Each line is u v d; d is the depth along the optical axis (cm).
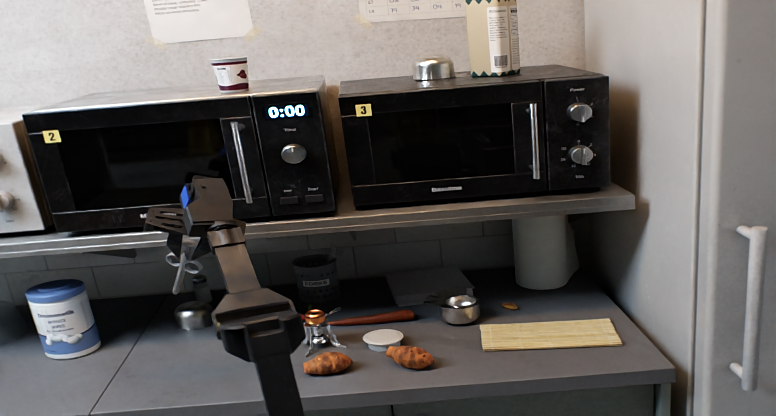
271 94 132.4
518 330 149.4
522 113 137.6
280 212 140.1
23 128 139.7
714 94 110.8
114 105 134.6
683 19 117.4
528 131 138.9
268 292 102.0
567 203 140.4
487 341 145.1
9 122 136.0
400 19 167.8
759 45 107.5
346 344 151.1
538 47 170.9
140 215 139.6
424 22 168.3
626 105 147.6
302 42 169.1
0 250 140.7
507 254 188.1
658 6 126.2
